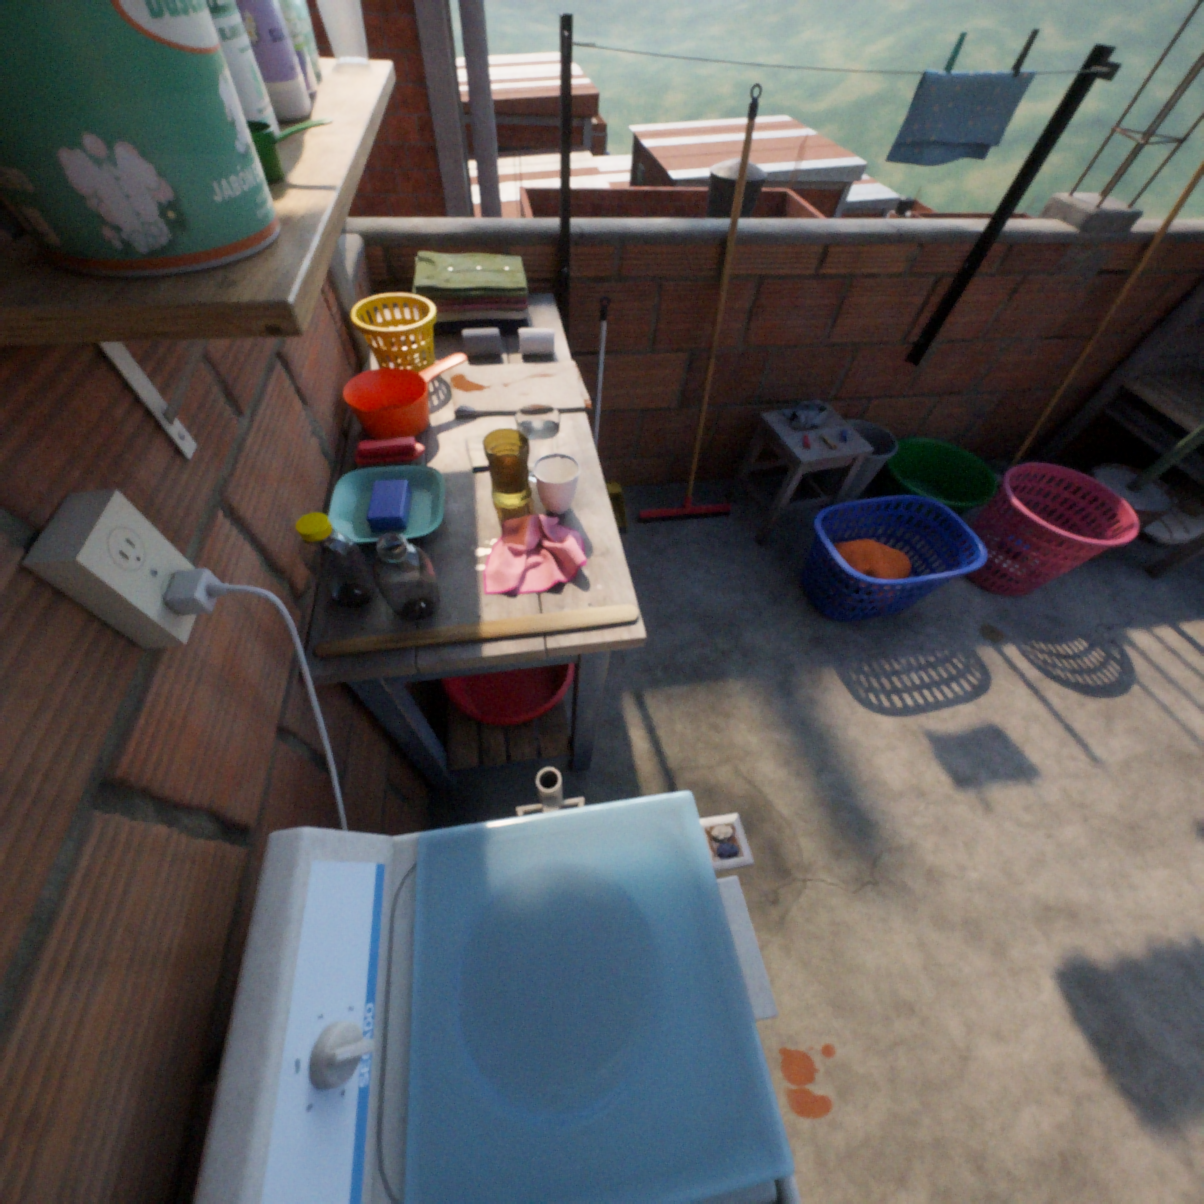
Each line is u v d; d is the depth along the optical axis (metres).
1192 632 1.795
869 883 1.260
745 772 1.414
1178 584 1.933
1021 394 2.049
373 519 0.790
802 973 1.143
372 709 0.857
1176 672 1.688
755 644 1.675
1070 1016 1.118
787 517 2.054
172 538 0.455
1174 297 1.782
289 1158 0.342
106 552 0.339
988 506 1.870
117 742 0.379
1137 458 2.425
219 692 0.495
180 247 0.299
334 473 0.896
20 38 0.221
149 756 0.400
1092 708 1.589
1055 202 1.596
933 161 1.253
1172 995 1.150
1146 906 1.258
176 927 0.411
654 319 1.555
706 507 1.986
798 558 1.920
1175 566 1.880
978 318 1.727
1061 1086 1.048
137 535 0.368
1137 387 1.936
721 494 2.122
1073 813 1.388
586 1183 0.391
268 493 0.639
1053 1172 0.972
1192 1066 1.077
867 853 1.301
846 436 1.683
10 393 0.319
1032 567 1.696
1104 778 1.453
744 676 1.599
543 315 1.310
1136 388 1.933
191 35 0.260
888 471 2.021
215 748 0.484
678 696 1.545
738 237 1.394
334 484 0.881
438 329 1.199
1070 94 1.244
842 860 1.289
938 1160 0.974
